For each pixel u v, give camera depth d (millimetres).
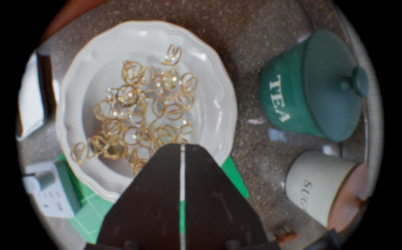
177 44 125
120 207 55
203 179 75
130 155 145
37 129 138
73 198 145
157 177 74
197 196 66
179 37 121
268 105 160
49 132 143
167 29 118
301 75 99
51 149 145
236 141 178
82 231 157
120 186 131
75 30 134
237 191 70
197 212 58
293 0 171
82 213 156
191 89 146
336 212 104
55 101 141
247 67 171
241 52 168
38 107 133
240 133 178
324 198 122
